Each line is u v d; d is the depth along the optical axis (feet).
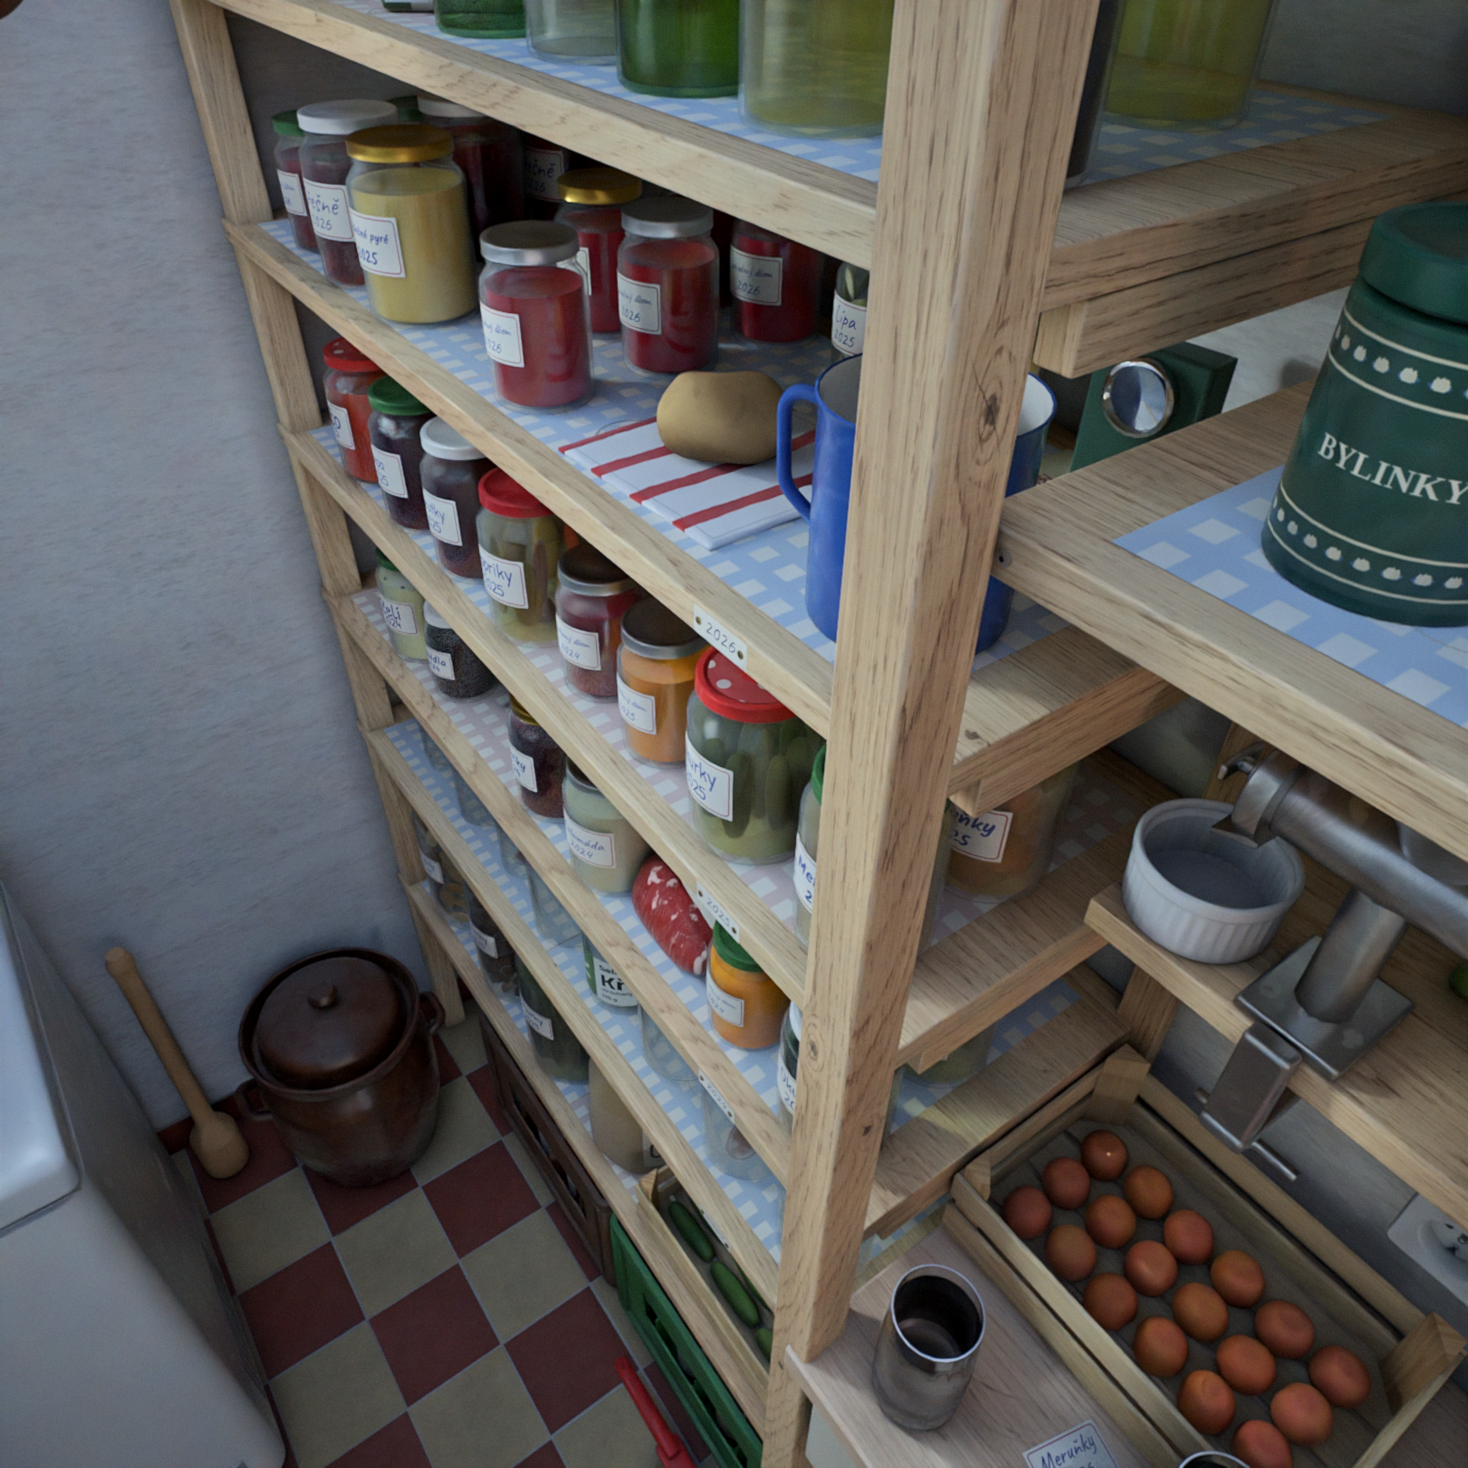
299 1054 5.313
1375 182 1.502
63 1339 3.572
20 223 3.510
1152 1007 3.012
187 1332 3.992
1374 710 1.057
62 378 3.809
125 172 3.601
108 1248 3.487
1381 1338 2.684
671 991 3.182
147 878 5.082
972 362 1.111
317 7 2.502
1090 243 1.225
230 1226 5.812
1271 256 1.455
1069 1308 2.589
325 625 4.925
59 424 3.879
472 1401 5.189
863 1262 3.339
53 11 3.286
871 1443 2.597
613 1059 3.871
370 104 3.147
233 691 4.832
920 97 0.998
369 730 5.207
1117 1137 3.061
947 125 0.986
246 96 3.686
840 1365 2.726
